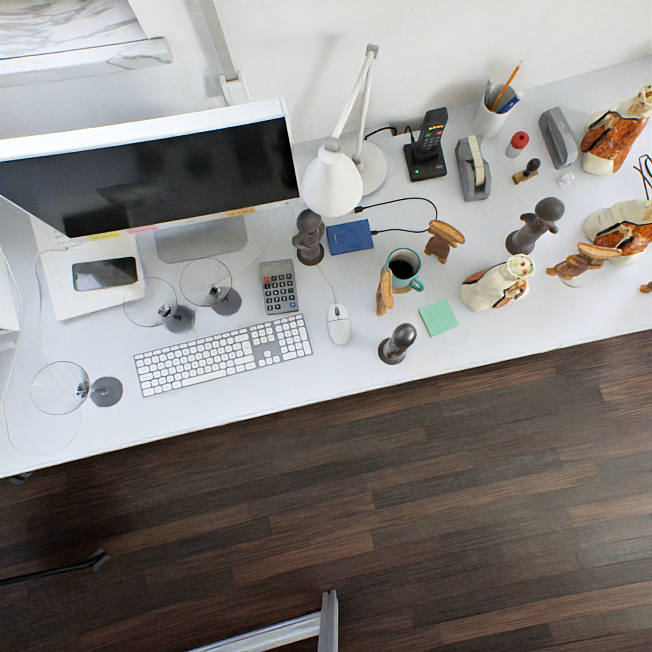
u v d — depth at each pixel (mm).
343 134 1271
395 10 936
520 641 1773
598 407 1901
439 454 1876
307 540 1829
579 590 1798
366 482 1861
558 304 1193
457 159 1246
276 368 1173
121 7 886
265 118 832
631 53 1267
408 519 1838
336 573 1810
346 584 1804
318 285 1206
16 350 1181
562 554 1817
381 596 1797
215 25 856
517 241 1172
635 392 1910
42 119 1018
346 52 1005
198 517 1846
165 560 1824
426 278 1207
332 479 1863
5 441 1151
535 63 1196
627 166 1248
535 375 1923
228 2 843
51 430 1154
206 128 829
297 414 1905
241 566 1817
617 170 1235
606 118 1157
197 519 1845
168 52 877
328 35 953
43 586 1817
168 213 1087
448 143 1265
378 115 1234
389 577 1807
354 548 1823
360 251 1220
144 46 875
